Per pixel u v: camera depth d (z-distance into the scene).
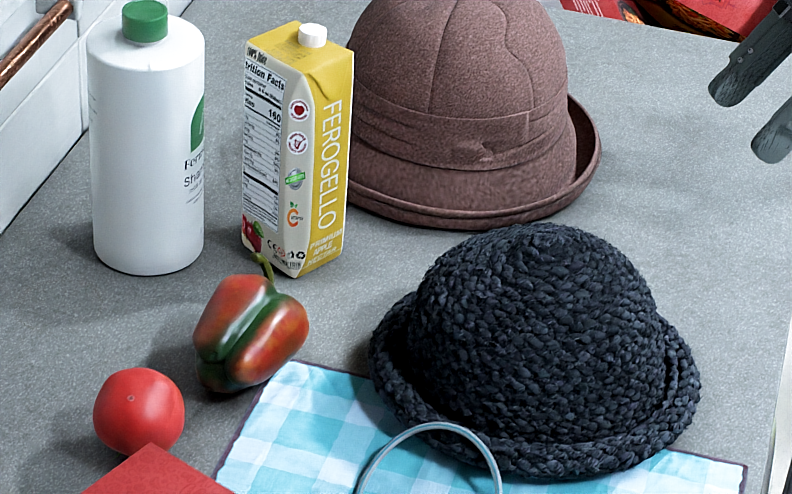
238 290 1.297
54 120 1.536
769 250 1.512
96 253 1.444
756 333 1.418
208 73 1.682
